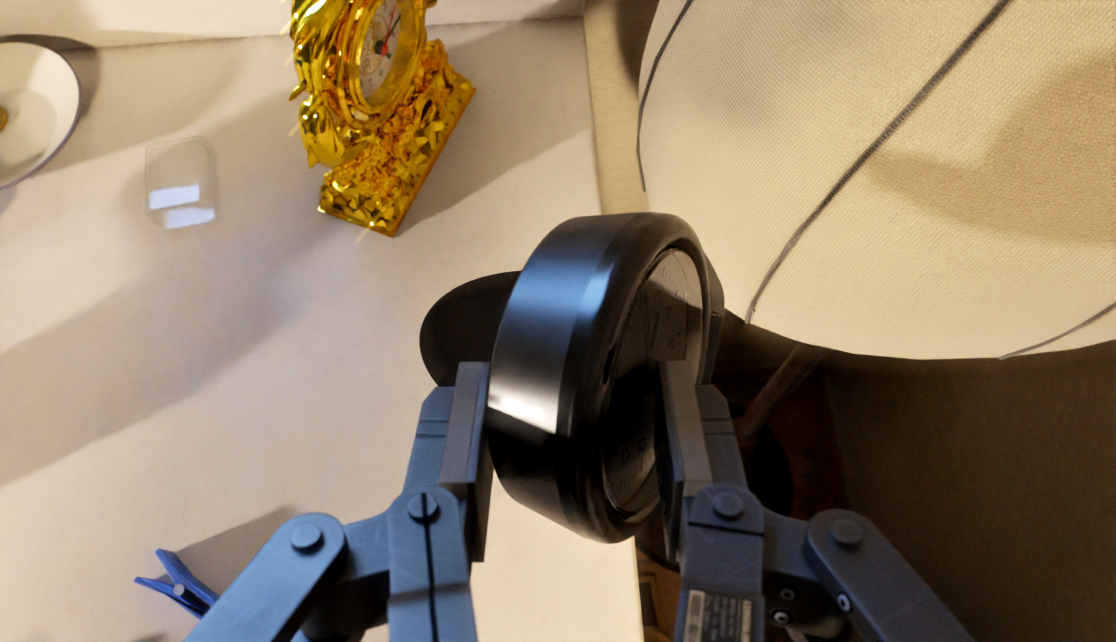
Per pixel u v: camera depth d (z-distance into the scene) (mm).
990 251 279
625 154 695
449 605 113
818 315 354
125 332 425
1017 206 256
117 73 492
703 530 130
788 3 253
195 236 447
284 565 125
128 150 470
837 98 254
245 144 471
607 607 372
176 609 371
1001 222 264
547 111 480
